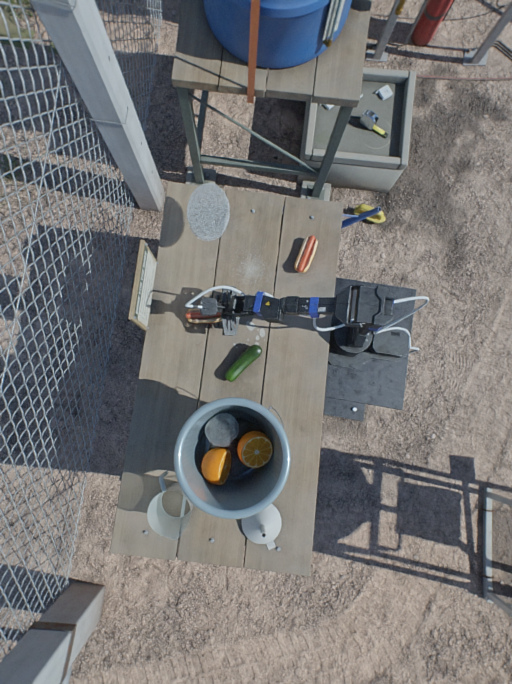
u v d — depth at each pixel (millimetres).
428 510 1893
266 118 2157
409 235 2073
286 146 2136
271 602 1837
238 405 999
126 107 1429
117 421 1941
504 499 1761
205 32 1432
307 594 1842
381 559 1863
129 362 1979
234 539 1207
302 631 1821
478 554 1870
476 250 2064
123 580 1847
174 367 1275
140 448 1241
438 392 1967
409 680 1802
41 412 1945
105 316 2009
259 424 1240
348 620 1828
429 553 1868
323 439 1934
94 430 1872
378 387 1369
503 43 2203
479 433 1941
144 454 1239
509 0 2233
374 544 1871
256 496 1017
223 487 1134
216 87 1422
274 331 1292
